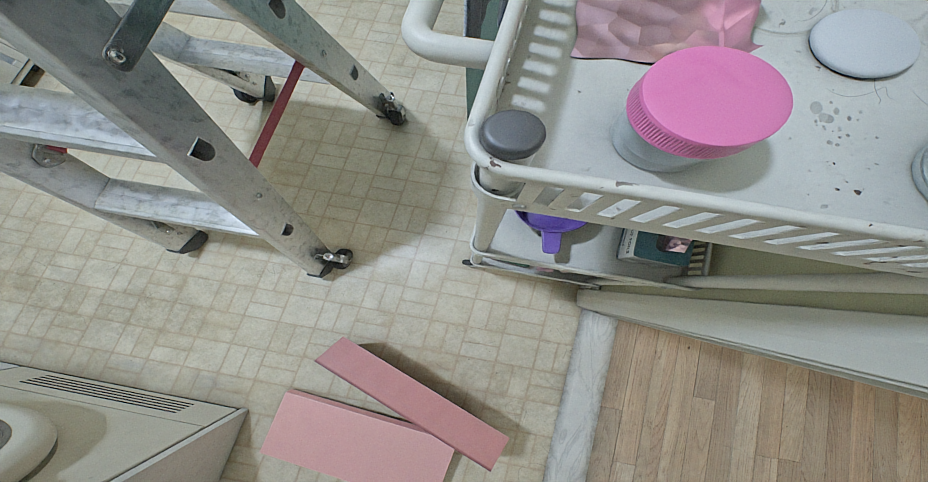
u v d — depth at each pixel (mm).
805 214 96
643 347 847
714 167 150
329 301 875
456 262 896
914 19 167
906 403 816
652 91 118
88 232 919
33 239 915
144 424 674
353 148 971
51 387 753
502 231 460
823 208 146
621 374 833
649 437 802
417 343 851
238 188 487
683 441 800
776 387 825
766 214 97
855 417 809
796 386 825
